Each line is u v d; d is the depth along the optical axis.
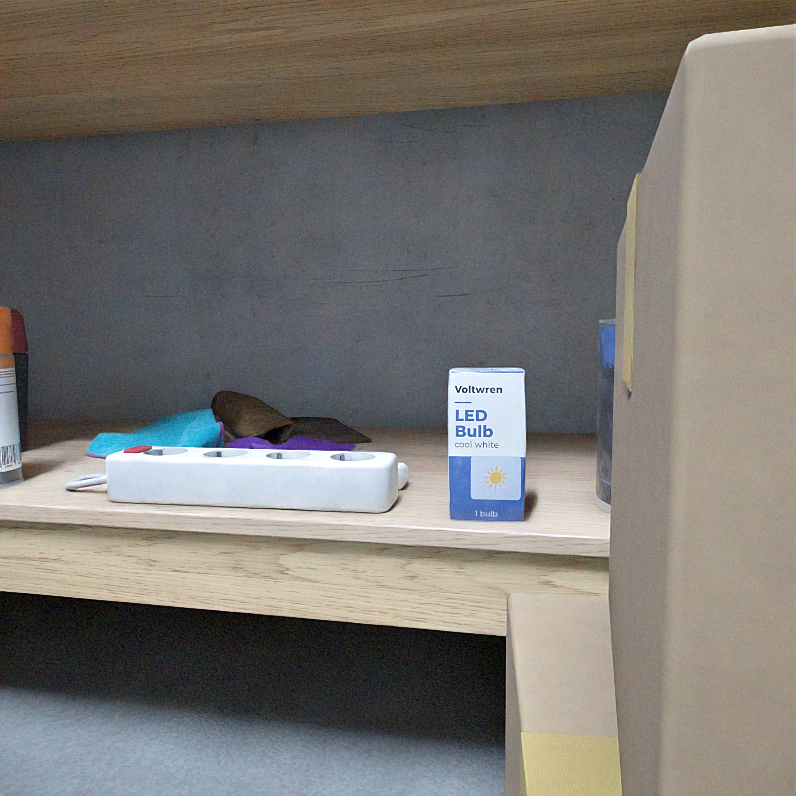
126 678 0.776
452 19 0.654
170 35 0.685
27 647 0.854
